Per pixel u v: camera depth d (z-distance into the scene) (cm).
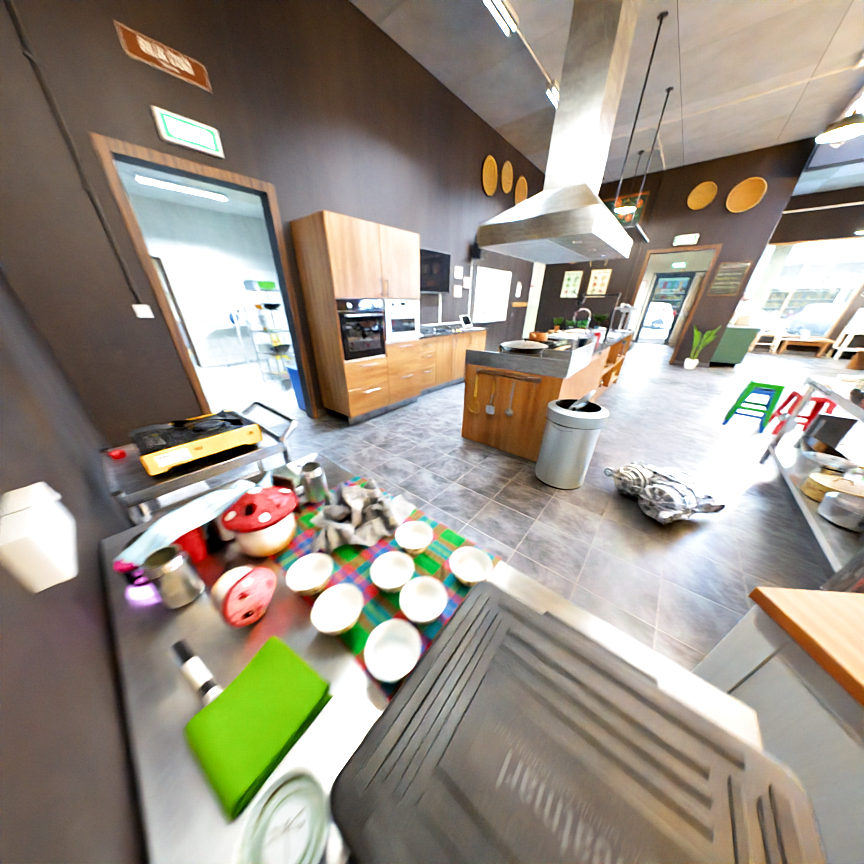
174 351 233.3
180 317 582.7
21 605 33.0
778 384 299.3
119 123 179.6
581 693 32.0
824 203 680.0
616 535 176.3
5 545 33.9
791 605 48.7
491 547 167.6
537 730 29.1
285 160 250.0
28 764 23.8
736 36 282.2
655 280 918.0
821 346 744.4
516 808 24.6
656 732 29.0
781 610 48.0
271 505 60.8
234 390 465.0
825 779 43.5
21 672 28.0
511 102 375.7
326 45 246.8
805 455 204.0
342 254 256.3
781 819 24.1
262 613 51.1
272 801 31.9
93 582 55.4
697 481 188.4
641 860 22.3
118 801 31.2
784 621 47.6
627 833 23.5
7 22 145.0
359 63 270.1
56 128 164.0
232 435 101.9
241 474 238.4
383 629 46.0
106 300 197.8
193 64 194.5
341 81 263.5
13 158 157.1
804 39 285.4
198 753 35.4
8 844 19.4
